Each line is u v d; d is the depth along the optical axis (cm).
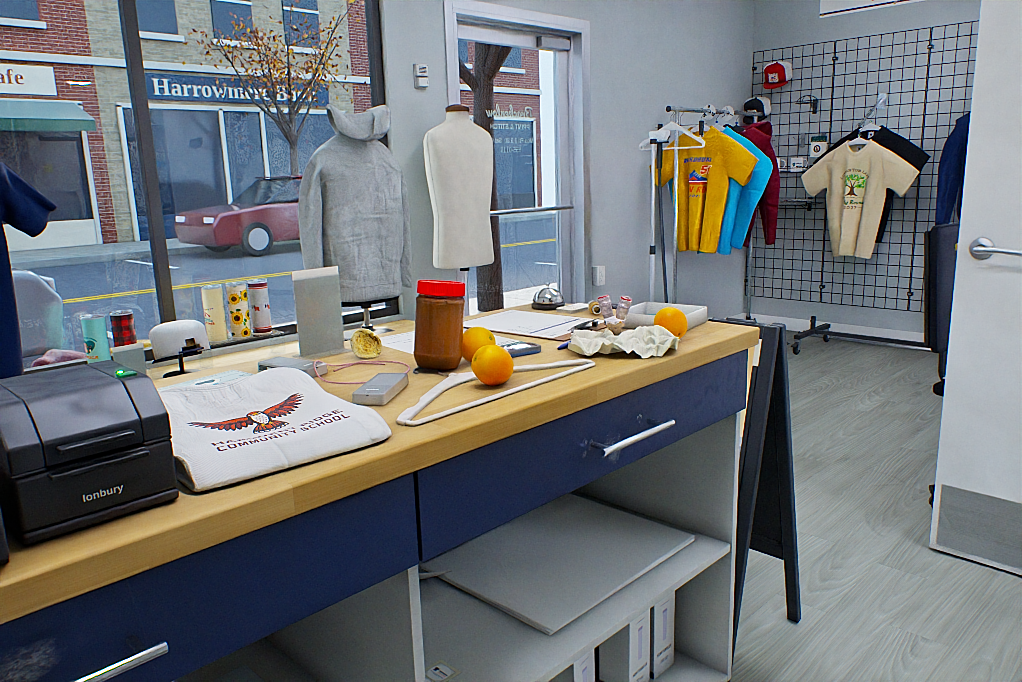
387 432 100.2
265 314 299.7
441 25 370.0
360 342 146.9
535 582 158.3
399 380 122.9
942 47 490.4
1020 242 221.1
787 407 192.8
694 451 176.1
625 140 483.1
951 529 248.5
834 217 514.6
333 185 306.8
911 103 505.0
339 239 311.0
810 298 577.1
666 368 138.9
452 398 118.5
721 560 176.2
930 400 412.3
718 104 554.2
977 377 235.3
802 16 547.9
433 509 104.3
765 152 482.3
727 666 180.3
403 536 101.2
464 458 107.2
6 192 230.5
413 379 130.3
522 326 169.8
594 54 451.5
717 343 150.8
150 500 81.3
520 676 130.5
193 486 85.9
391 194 323.4
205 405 106.0
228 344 318.6
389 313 375.0
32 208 237.5
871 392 429.9
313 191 305.7
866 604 225.1
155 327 270.3
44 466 75.2
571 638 140.6
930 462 328.4
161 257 294.8
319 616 126.4
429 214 380.1
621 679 173.6
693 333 158.8
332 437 96.0
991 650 202.3
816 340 559.1
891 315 541.4
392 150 360.0
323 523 91.9
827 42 539.1
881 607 223.3
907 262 527.8
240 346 318.7
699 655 185.6
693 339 153.3
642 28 480.3
